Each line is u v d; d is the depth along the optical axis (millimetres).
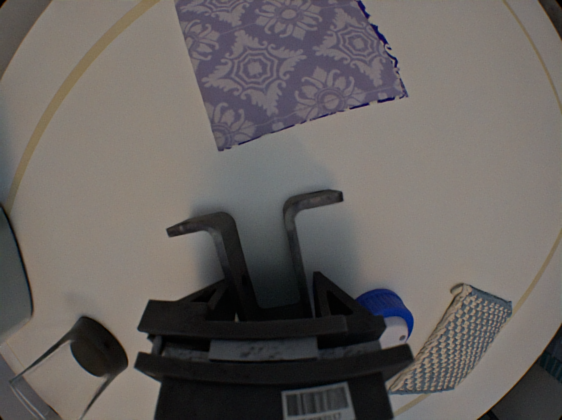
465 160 131
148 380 161
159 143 128
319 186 134
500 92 121
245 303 114
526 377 1103
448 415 194
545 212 140
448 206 137
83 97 119
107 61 115
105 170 129
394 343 117
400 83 122
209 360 66
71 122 122
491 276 148
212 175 132
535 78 114
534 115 122
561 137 124
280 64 117
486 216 139
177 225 107
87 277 143
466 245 142
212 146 129
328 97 122
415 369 155
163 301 81
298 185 133
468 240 142
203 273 141
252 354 64
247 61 117
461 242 142
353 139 129
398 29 115
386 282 145
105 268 141
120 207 134
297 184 133
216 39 112
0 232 111
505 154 130
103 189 131
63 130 122
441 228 139
